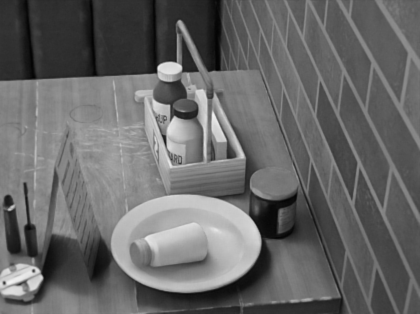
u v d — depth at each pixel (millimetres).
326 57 1369
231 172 1512
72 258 1401
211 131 1458
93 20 2335
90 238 1383
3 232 1446
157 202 1463
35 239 1384
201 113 1603
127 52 2365
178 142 1485
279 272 1388
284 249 1431
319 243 1445
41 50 2331
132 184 1555
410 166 1036
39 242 1429
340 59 1295
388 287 1140
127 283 1360
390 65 1084
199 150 1505
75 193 1328
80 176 1365
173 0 2324
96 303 1324
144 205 1454
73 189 1320
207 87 1412
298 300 1341
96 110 1739
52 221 1403
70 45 2336
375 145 1159
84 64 2363
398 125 1068
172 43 2372
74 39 2331
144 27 2344
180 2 2329
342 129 1306
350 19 1235
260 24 1865
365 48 1176
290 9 1588
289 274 1385
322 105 1409
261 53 1872
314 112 1462
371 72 1157
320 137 1433
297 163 1604
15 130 1678
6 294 1314
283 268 1395
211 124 1450
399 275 1096
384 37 1099
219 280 1323
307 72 1492
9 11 2277
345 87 1278
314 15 1425
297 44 1551
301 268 1396
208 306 1325
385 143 1119
